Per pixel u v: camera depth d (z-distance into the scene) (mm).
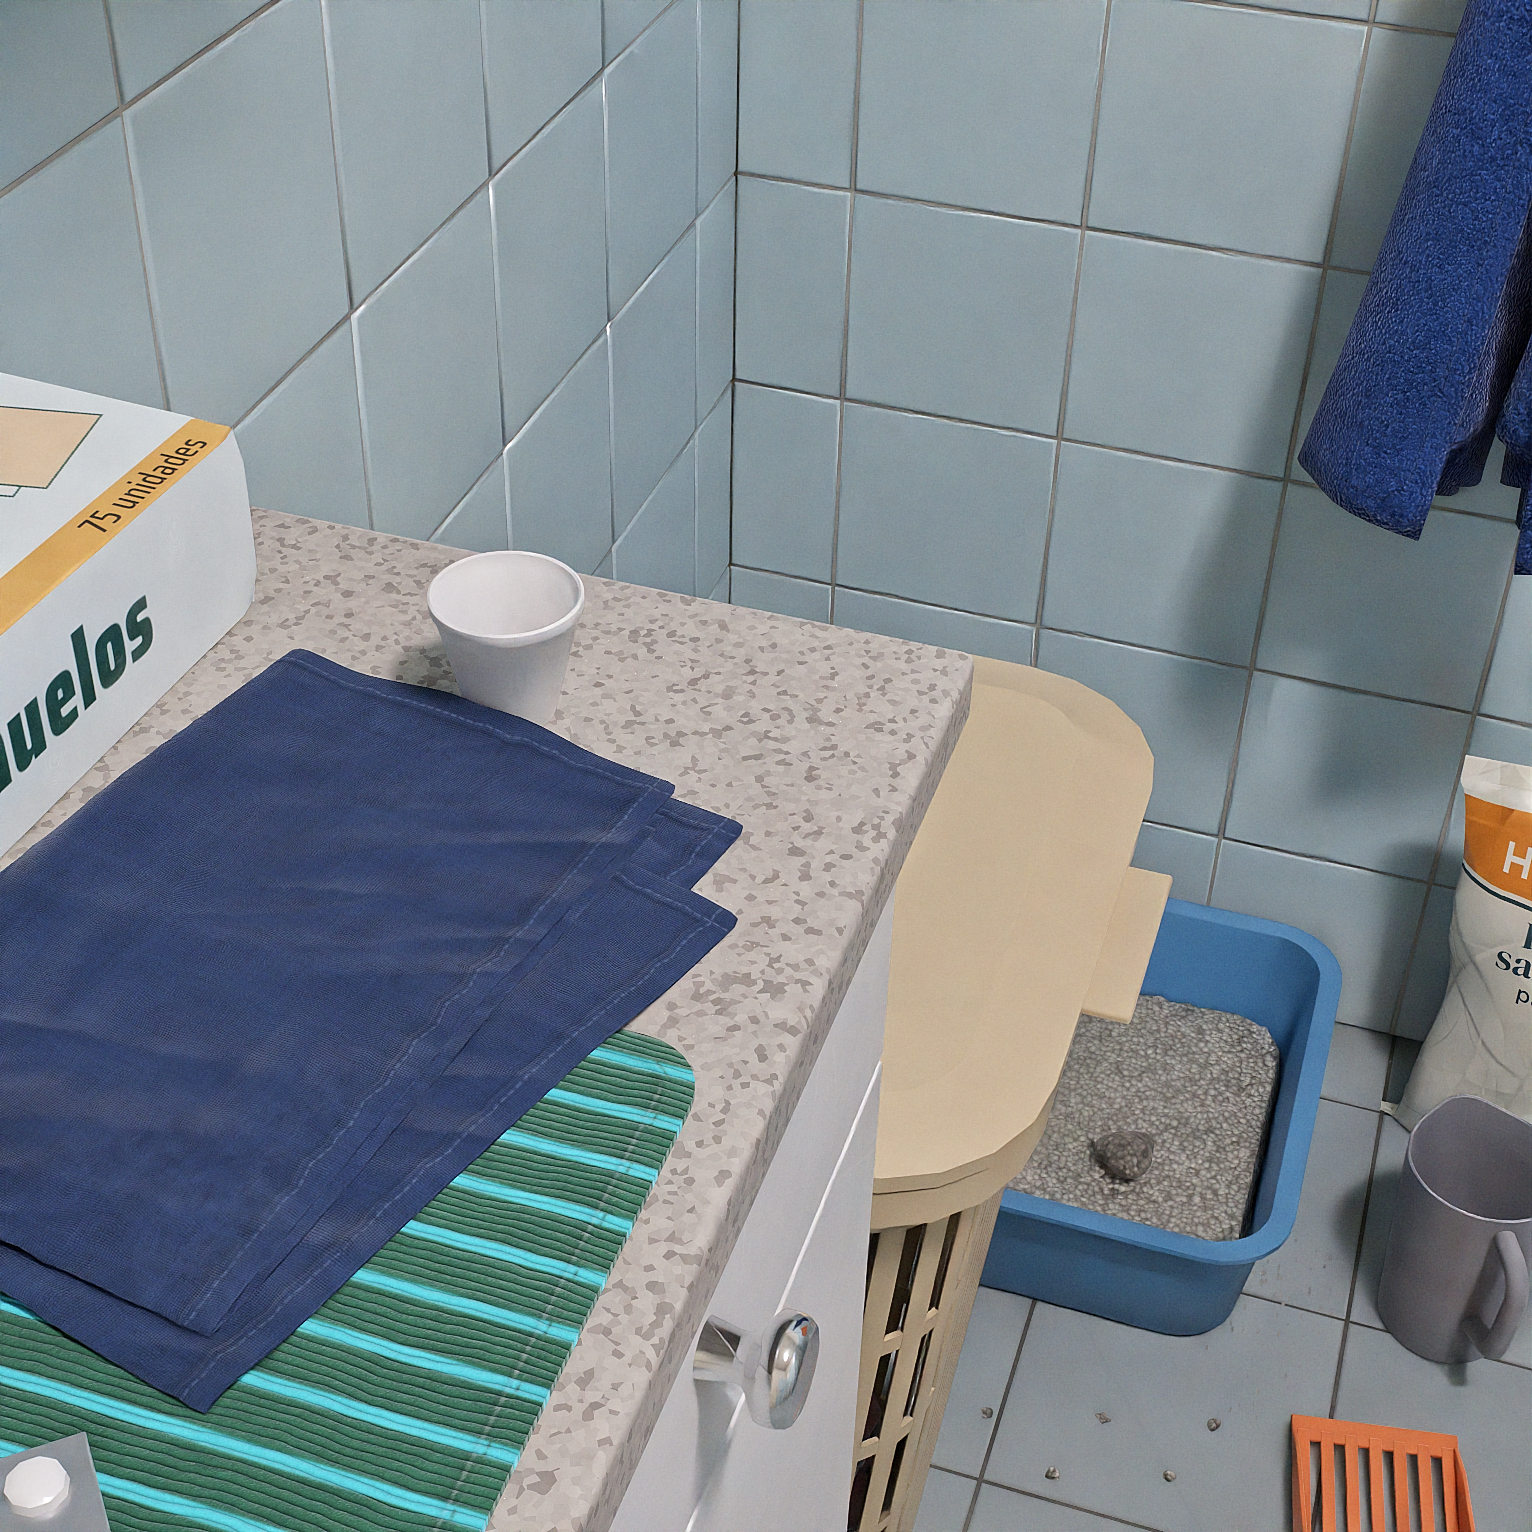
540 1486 456
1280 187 1429
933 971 997
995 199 1493
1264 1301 1585
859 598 1708
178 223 884
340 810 610
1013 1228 1529
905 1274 1407
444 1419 463
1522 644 1559
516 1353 476
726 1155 525
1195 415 1537
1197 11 1383
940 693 666
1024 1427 1500
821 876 601
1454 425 1289
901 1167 920
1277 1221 1491
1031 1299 1583
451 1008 549
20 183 786
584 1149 521
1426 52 1356
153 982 553
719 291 1559
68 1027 541
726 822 615
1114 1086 1673
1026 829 1073
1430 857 1683
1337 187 1419
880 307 1564
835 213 1534
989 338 1552
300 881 586
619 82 1299
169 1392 465
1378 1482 1459
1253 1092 1679
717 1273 520
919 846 1062
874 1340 1035
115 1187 503
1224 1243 1475
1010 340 1548
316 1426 461
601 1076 539
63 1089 525
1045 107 1447
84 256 828
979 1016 976
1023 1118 943
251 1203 500
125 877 583
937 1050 959
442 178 1102
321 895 582
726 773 634
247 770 621
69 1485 448
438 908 580
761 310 1594
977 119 1465
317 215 990
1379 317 1298
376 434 1092
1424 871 1691
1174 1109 1659
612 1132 525
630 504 1474
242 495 667
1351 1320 1576
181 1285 482
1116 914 1051
